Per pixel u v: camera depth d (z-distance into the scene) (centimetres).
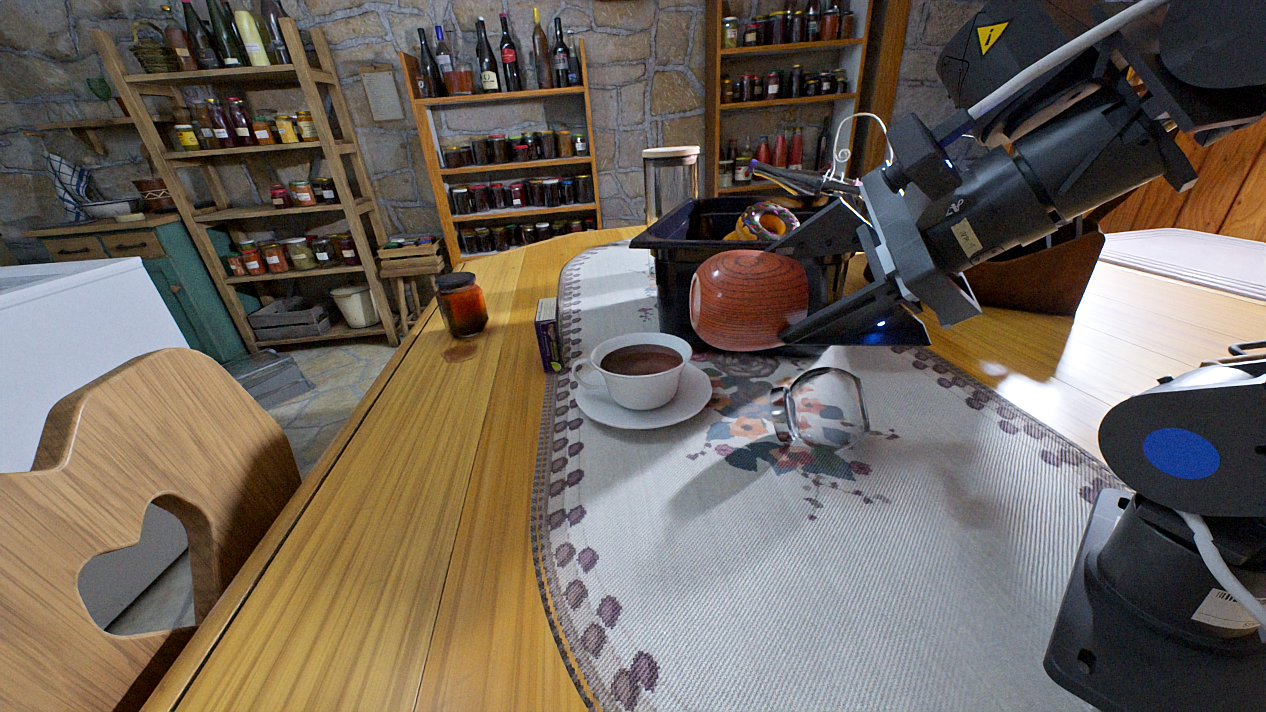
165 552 132.0
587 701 25.6
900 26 218.7
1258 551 22.9
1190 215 118.1
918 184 25.3
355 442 49.6
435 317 82.0
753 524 35.6
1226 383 21.8
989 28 26.3
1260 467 21.0
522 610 30.9
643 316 74.8
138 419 34.3
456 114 241.0
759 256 34.4
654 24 231.2
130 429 33.6
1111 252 104.3
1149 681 23.6
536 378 59.3
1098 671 24.2
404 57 208.9
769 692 25.3
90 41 215.0
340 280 273.9
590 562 33.7
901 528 34.3
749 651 27.3
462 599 32.0
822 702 24.7
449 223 241.2
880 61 229.5
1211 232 114.5
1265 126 103.8
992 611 28.4
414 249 242.1
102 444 31.6
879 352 58.3
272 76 214.9
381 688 27.2
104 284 121.5
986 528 33.8
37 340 107.3
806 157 266.1
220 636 31.2
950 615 28.3
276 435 47.4
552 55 233.4
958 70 28.1
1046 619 27.7
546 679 26.9
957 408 46.8
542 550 34.9
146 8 211.6
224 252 249.6
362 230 235.7
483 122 243.7
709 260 35.6
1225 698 22.8
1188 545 24.6
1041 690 24.5
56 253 213.0
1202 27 20.0
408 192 255.6
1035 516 34.4
